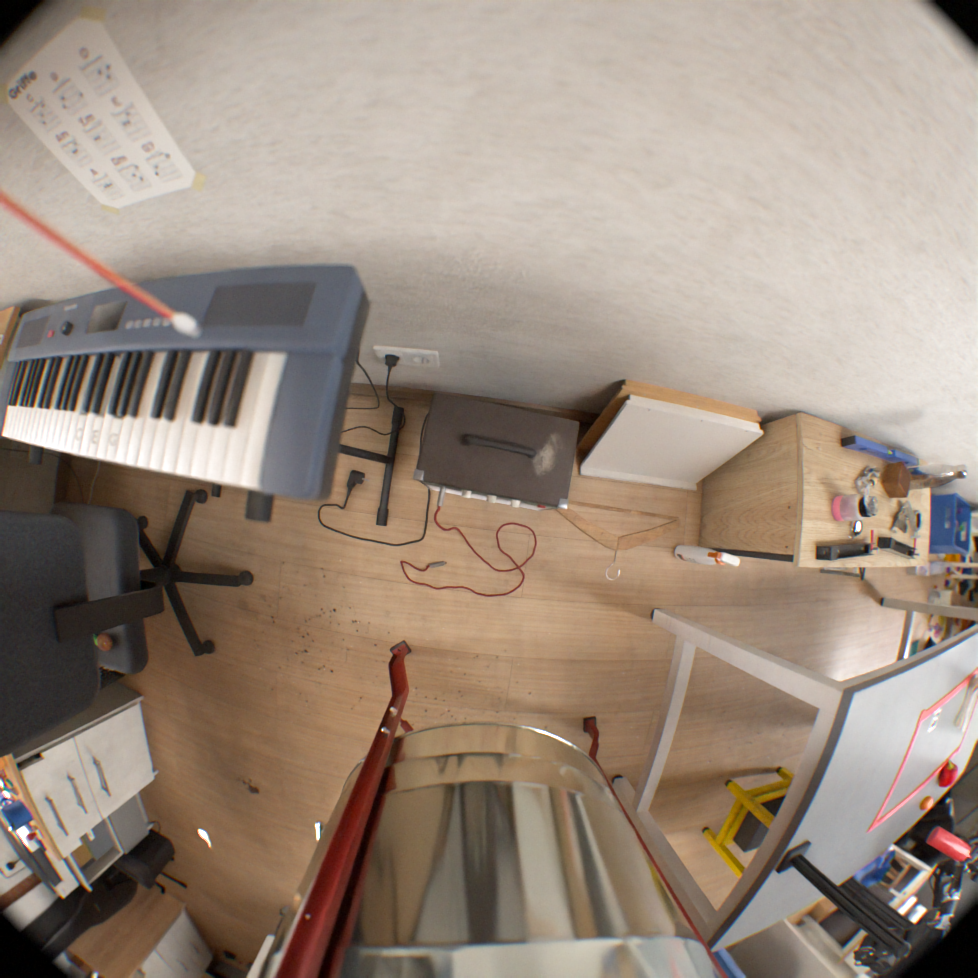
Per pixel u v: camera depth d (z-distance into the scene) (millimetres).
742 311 464
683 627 898
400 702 761
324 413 338
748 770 1037
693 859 970
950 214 118
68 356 318
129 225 327
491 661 1062
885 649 1122
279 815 938
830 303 365
